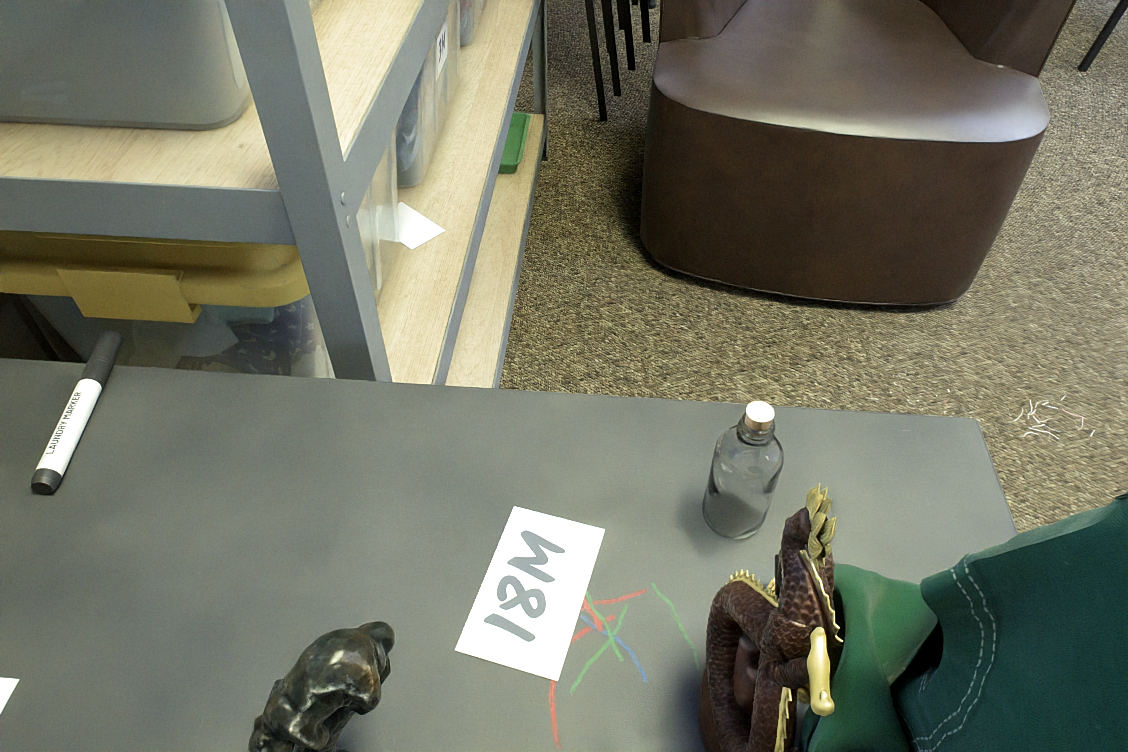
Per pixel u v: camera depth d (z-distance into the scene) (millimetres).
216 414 571
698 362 1644
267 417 569
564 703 432
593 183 2089
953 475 537
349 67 692
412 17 763
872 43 1656
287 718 326
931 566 490
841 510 517
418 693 435
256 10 466
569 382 1604
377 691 340
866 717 297
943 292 1695
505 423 566
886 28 1704
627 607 470
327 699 330
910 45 1647
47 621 463
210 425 564
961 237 1586
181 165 585
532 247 1903
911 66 1584
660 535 504
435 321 1010
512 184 1872
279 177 548
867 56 1613
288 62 488
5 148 600
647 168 1710
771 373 1623
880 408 1559
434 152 1282
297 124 518
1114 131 2278
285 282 681
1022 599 246
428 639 456
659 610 469
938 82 1541
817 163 1503
